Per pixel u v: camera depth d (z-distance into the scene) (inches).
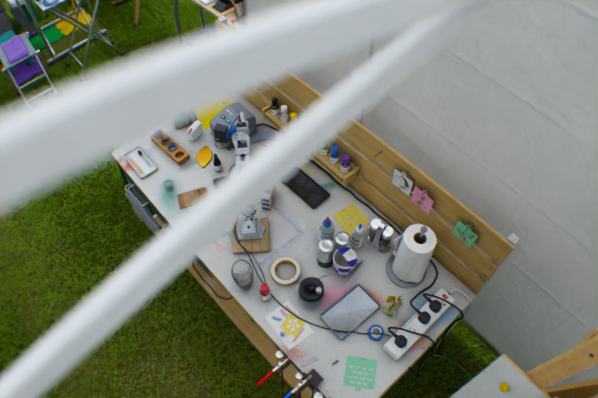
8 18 141.99
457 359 89.37
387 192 67.59
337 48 7.16
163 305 95.62
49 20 151.26
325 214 72.55
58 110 4.52
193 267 92.29
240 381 87.56
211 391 86.83
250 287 66.22
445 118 61.24
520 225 61.53
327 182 75.76
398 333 60.52
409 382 87.00
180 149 78.54
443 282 66.19
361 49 65.94
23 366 7.93
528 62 45.99
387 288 65.87
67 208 109.53
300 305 64.71
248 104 85.36
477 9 10.99
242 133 67.49
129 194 83.49
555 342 69.34
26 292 97.63
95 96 4.73
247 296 65.50
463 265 63.24
